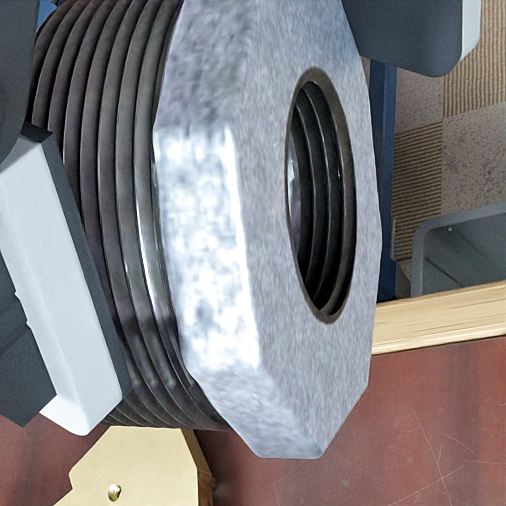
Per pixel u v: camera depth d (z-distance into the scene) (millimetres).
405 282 990
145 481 436
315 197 155
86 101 120
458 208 1061
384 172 958
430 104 1135
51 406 115
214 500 431
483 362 381
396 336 407
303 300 129
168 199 113
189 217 112
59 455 496
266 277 117
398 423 393
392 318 411
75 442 493
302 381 128
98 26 127
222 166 110
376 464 392
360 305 155
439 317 399
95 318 106
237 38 115
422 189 1098
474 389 379
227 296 113
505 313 383
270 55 121
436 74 154
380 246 169
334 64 147
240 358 114
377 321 415
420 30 151
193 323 115
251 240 113
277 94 123
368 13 155
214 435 444
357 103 158
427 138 1120
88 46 125
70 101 121
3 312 101
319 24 141
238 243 111
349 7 156
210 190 111
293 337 125
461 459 372
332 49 147
